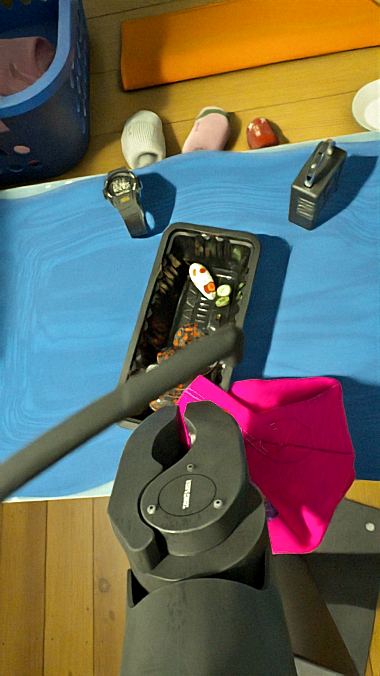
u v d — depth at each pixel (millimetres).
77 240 531
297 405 393
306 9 751
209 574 174
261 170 518
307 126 700
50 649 1244
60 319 507
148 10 819
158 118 708
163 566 182
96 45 816
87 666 1218
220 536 185
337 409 390
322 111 703
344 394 436
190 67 741
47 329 506
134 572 192
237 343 87
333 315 460
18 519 1355
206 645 145
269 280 481
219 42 736
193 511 188
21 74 756
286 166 514
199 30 773
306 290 471
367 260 470
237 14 770
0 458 472
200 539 181
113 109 769
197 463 217
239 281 477
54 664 1232
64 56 548
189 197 523
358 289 463
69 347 496
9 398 490
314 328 459
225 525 186
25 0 877
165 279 460
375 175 494
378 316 452
